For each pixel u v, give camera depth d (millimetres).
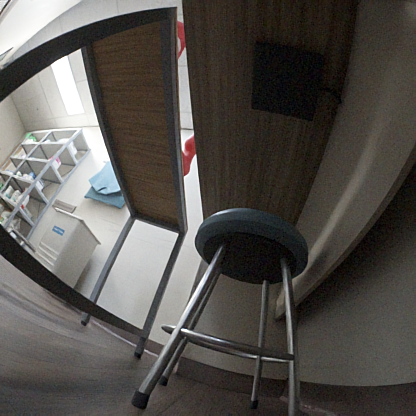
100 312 440
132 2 1485
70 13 1526
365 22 234
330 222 473
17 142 3520
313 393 425
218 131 681
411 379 130
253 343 822
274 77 445
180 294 1449
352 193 362
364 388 231
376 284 352
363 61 287
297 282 668
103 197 1972
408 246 264
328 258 439
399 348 198
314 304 731
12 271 657
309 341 650
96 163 2442
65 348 312
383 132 243
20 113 3276
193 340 540
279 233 440
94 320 1288
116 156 908
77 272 1388
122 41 493
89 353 403
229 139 693
